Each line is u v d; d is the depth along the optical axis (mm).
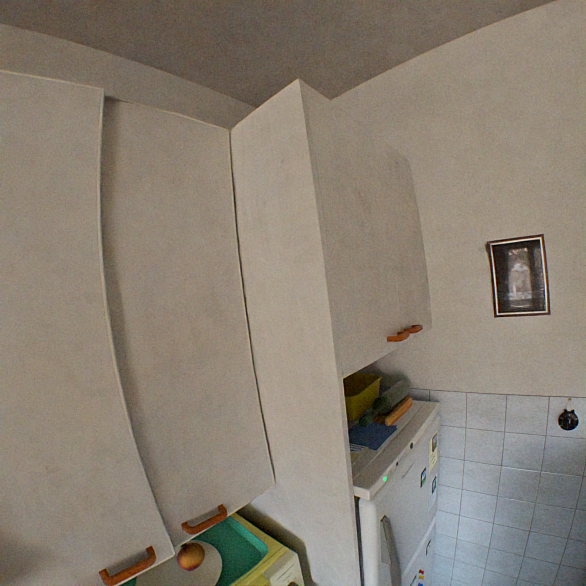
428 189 963
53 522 329
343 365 566
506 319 851
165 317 539
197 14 607
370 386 992
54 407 361
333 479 590
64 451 363
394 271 775
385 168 792
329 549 636
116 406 436
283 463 699
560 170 664
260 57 839
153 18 581
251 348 712
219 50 770
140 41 649
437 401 1041
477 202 858
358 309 618
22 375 330
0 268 312
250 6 614
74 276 396
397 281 786
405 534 727
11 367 319
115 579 355
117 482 419
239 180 665
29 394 335
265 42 769
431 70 851
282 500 733
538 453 792
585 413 688
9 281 322
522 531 825
